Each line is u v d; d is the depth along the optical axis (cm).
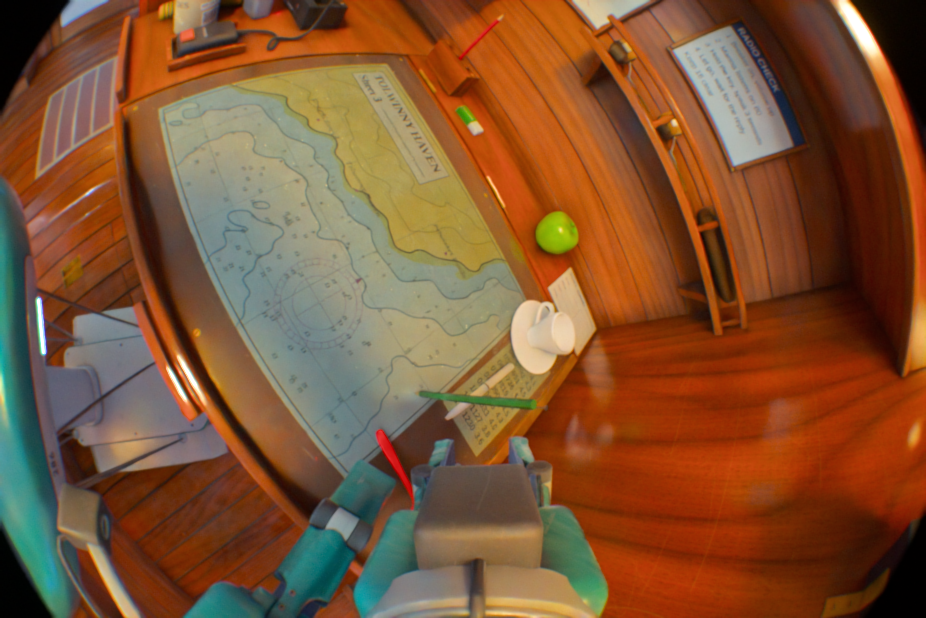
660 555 16.6
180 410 57.0
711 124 27.8
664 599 12.7
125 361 47.8
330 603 82.5
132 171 16.3
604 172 45.5
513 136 53.2
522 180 54.8
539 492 12.3
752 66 17.4
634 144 39.1
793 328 24.8
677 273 45.1
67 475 26.2
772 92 17.4
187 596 46.7
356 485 12.8
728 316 37.8
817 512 8.0
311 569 7.7
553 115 45.4
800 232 24.7
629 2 23.4
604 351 53.4
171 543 53.1
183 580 49.6
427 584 5.2
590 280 59.2
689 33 21.3
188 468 67.3
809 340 21.1
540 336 42.7
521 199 53.3
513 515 6.2
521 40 39.3
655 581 14.6
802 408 16.5
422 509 6.7
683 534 16.9
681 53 24.3
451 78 43.9
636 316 55.4
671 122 29.4
